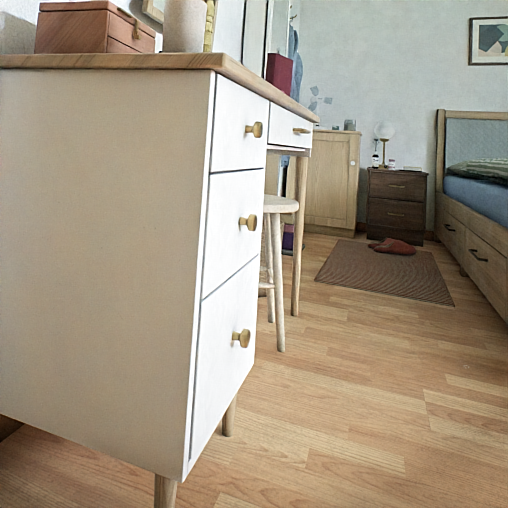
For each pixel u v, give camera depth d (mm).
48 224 760
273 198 1555
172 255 671
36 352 741
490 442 998
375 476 866
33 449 872
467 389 1225
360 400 1132
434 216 3453
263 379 1201
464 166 2927
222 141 726
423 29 3645
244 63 2338
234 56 2265
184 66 683
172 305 662
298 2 3947
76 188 747
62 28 824
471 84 3477
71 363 714
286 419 1030
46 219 762
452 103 3511
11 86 823
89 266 721
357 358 1365
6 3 877
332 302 1863
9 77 827
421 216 3183
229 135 760
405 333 1587
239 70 728
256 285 977
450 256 2935
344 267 2430
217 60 662
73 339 718
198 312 664
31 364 742
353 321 1667
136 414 665
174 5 721
